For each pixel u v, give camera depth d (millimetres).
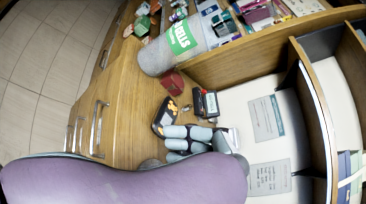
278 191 422
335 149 198
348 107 307
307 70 307
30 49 578
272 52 478
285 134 492
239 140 596
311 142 379
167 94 433
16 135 421
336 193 146
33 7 533
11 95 429
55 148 664
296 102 495
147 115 338
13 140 390
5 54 364
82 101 567
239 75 639
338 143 310
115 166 226
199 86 666
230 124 666
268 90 595
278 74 580
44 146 595
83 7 1057
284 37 394
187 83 569
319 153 293
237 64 559
